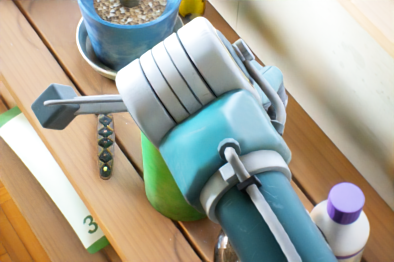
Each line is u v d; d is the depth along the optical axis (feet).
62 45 4.146
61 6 4.277
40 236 4.999
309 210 3.696
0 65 4.074
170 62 1.994
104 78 4.047
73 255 4.939
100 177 3.732
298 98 4.220
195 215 3.622
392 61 3.466
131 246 3.589
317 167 3.812
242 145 1.864
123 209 3.680
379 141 3.786
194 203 1.936
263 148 1.896
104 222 3.646
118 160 3.809
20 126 5.252
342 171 3.804
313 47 3.912
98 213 3.667
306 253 1.767
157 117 1.982
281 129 1.954
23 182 5.187
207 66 1.969
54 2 4.290
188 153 1.899
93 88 4.015
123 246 3.588
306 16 3.853
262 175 1.867
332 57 3.817
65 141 3.856
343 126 3.983
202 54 1.975
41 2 4.288
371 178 3.970
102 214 3.665
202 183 1.892
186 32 2.024
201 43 1.984
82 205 4.957
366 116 3.789
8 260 5.636
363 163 3.973
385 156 3.797
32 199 5.126
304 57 4.013
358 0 3.367
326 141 3.886
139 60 2.082
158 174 3.447
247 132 1.888
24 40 4.157
